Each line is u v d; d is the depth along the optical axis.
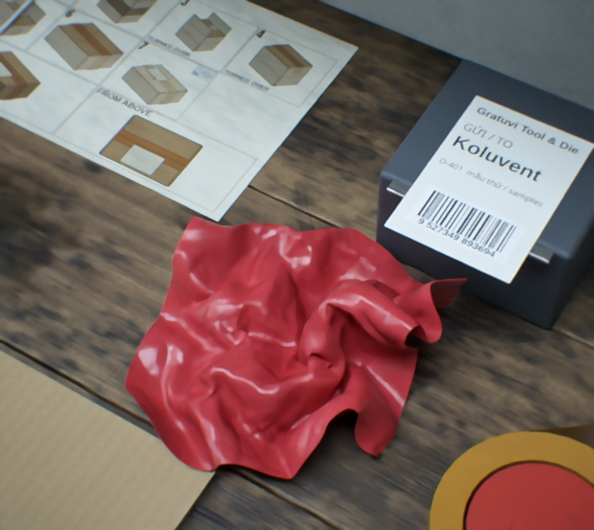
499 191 0.695
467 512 0.634
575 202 0.692
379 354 0.699
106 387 0.710
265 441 0.680
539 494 0.611
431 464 0.680
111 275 0.756
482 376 0.713
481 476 0.616
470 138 0.719
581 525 0.601
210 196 0.791
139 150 0.815
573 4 0.778
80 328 0.734
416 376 0.713
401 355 0.696
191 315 0.722
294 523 0.660
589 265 0.758
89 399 0.705
